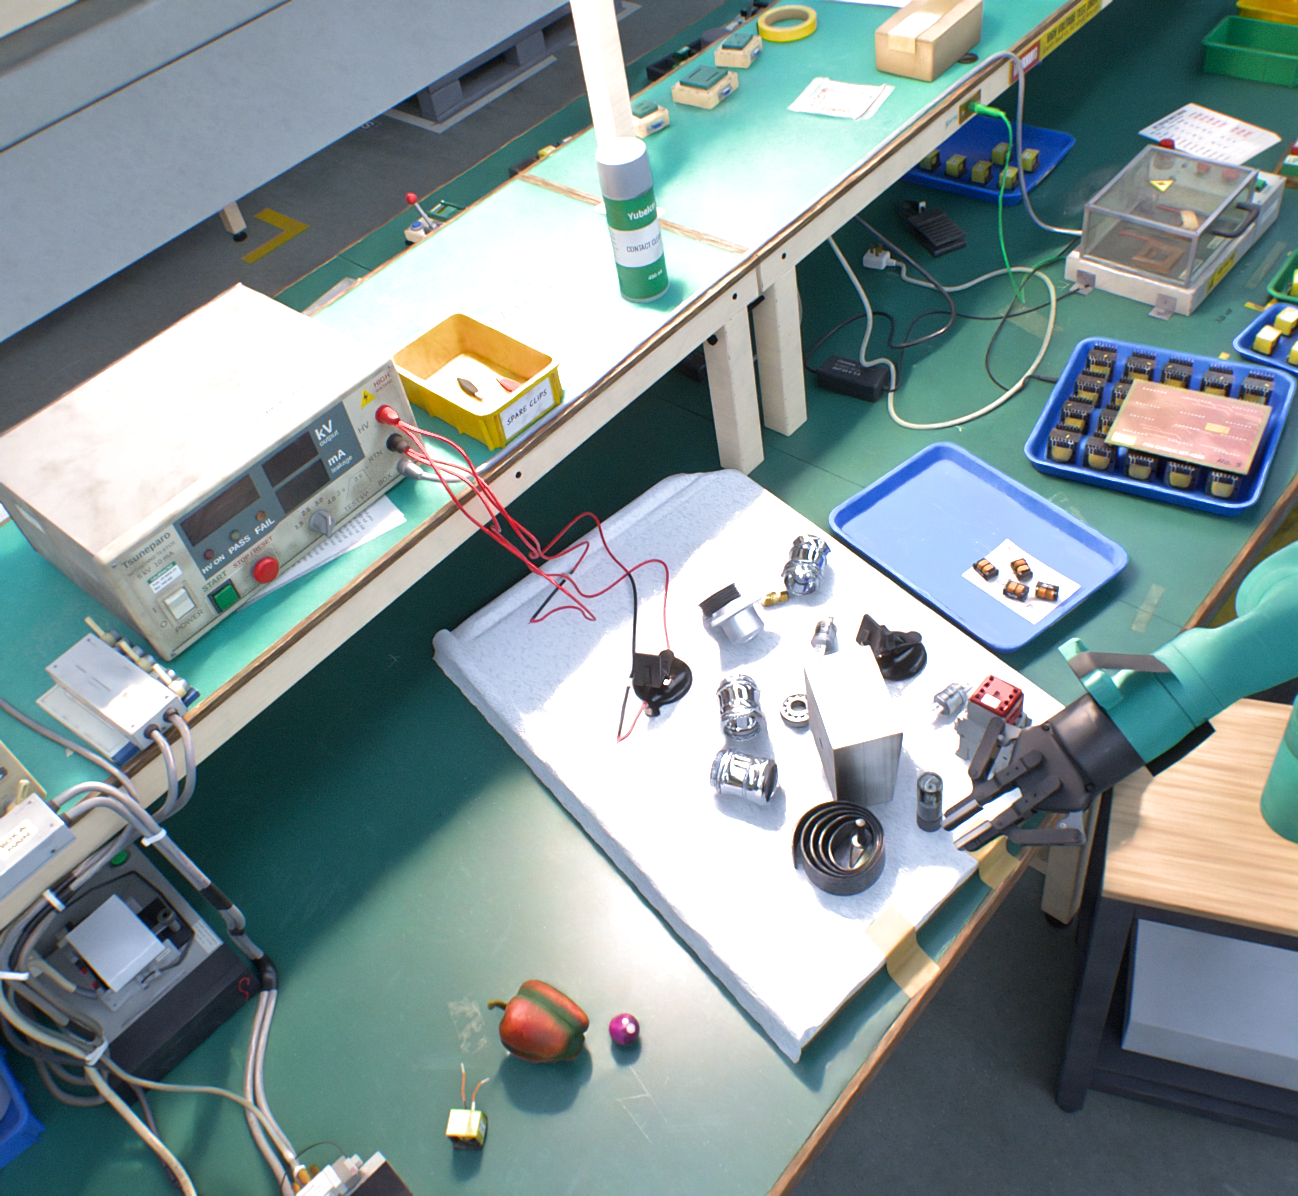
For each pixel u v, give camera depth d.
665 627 1.691
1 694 1.349
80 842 1.245
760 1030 1.334
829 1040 1.316
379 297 1.778
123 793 1.217
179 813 1.645
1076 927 2.088
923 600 1.707
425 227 2.486
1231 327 2.000
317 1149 1.316
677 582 1.751
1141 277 2.049
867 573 1.704
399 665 1.766
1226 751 1.560
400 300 1.765
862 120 1.919
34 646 1.392
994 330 2.082
